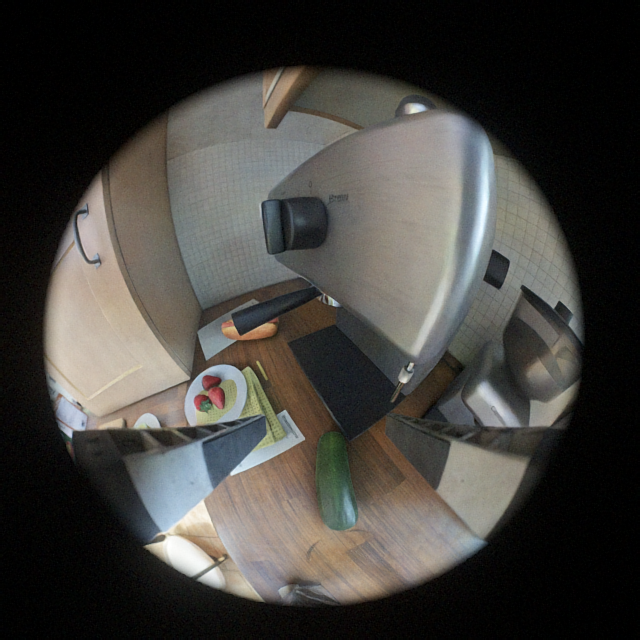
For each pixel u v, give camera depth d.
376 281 0.061
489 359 0.089
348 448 0.176
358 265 0.066
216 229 0.354
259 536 0.062
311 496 0.123
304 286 0.564
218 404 0.197
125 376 0.144
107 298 0.072
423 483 0.106
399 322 0.057
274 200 0.059
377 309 0.067
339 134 0.180
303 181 0.066
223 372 0.261
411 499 0.092
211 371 0.261
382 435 0.184
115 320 0.098
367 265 0.061
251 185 0.305
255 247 0.471
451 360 0.267
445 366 0.259
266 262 0.530
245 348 0.336
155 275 0.183
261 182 0.312
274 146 0.215
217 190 0.261
